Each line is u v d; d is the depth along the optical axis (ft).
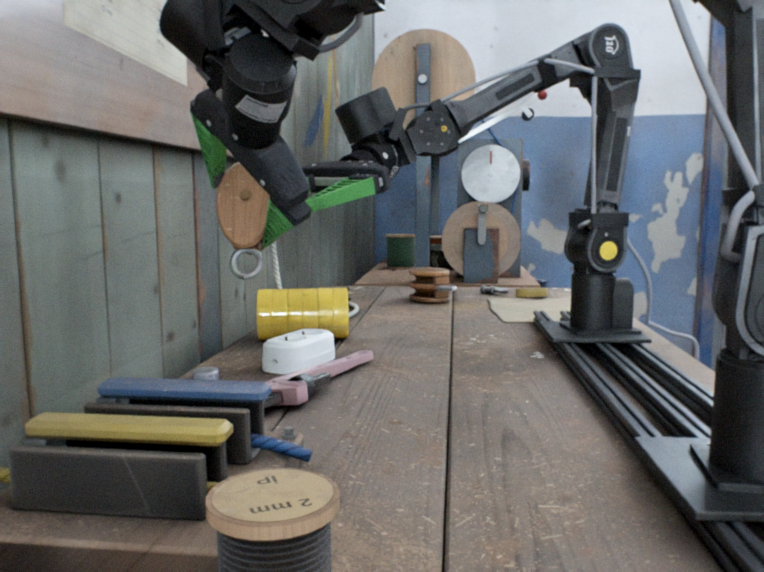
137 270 2.753
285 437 1.811
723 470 1.548
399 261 7.756
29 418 2.050
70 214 2.261
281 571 0.985
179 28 1.748
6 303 1.939
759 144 1.424
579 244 3.230
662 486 1.692
